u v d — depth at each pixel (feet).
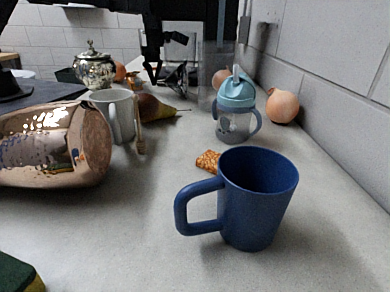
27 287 0.563
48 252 0.726
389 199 0.921
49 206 0.901
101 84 1.756
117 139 1.154
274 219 0.652
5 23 2.074
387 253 0.752
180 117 1.753
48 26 7.434
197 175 1.104
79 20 7.363
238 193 0.613
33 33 7.532
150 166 1.162
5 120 0.810
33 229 0.802
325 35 1.379
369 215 0.900
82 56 1.663
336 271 0.693
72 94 2.554
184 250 0.744
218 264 0.704
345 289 0.647
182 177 1.087
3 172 0.790
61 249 0.736
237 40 3.316
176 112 1.741
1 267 0.579
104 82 1.758
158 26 1.918
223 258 0.722
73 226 0.818
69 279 0.653
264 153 0.799
